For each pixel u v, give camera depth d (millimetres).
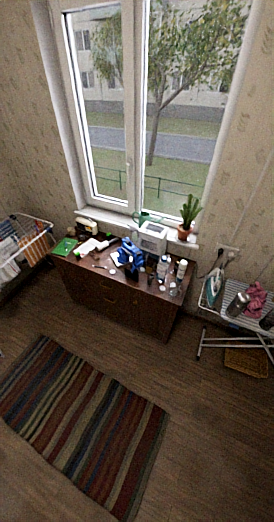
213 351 1820
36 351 1822
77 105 1211
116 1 792
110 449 1332
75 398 1558
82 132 1330
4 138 1534
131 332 1963
